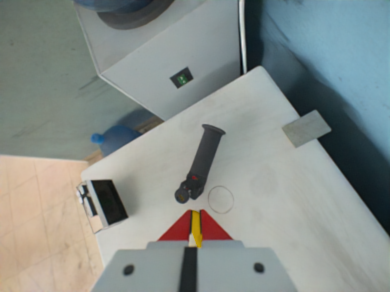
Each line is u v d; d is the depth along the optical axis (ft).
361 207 0.967
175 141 1.350
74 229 4.748
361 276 0.911
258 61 2.093
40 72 2.249
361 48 0.865
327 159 1.057
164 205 1.274
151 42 1.107
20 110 2.606
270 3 1.334
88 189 1.174
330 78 1.159
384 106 0.910
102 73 1.148
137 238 1.281
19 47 1.915
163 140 1.380
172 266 0.309
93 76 2.648
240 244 0.399
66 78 2.482
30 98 2.507
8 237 5.333
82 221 4.728
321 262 0.967
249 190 1.139
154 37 1.087
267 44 1.692
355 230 0.954
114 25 1.158
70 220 4.840
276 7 1.294
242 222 1.113
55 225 4.944
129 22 1.116
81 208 4.819
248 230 1.095
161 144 1.378
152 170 1.355
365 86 0.952
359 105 1.054
